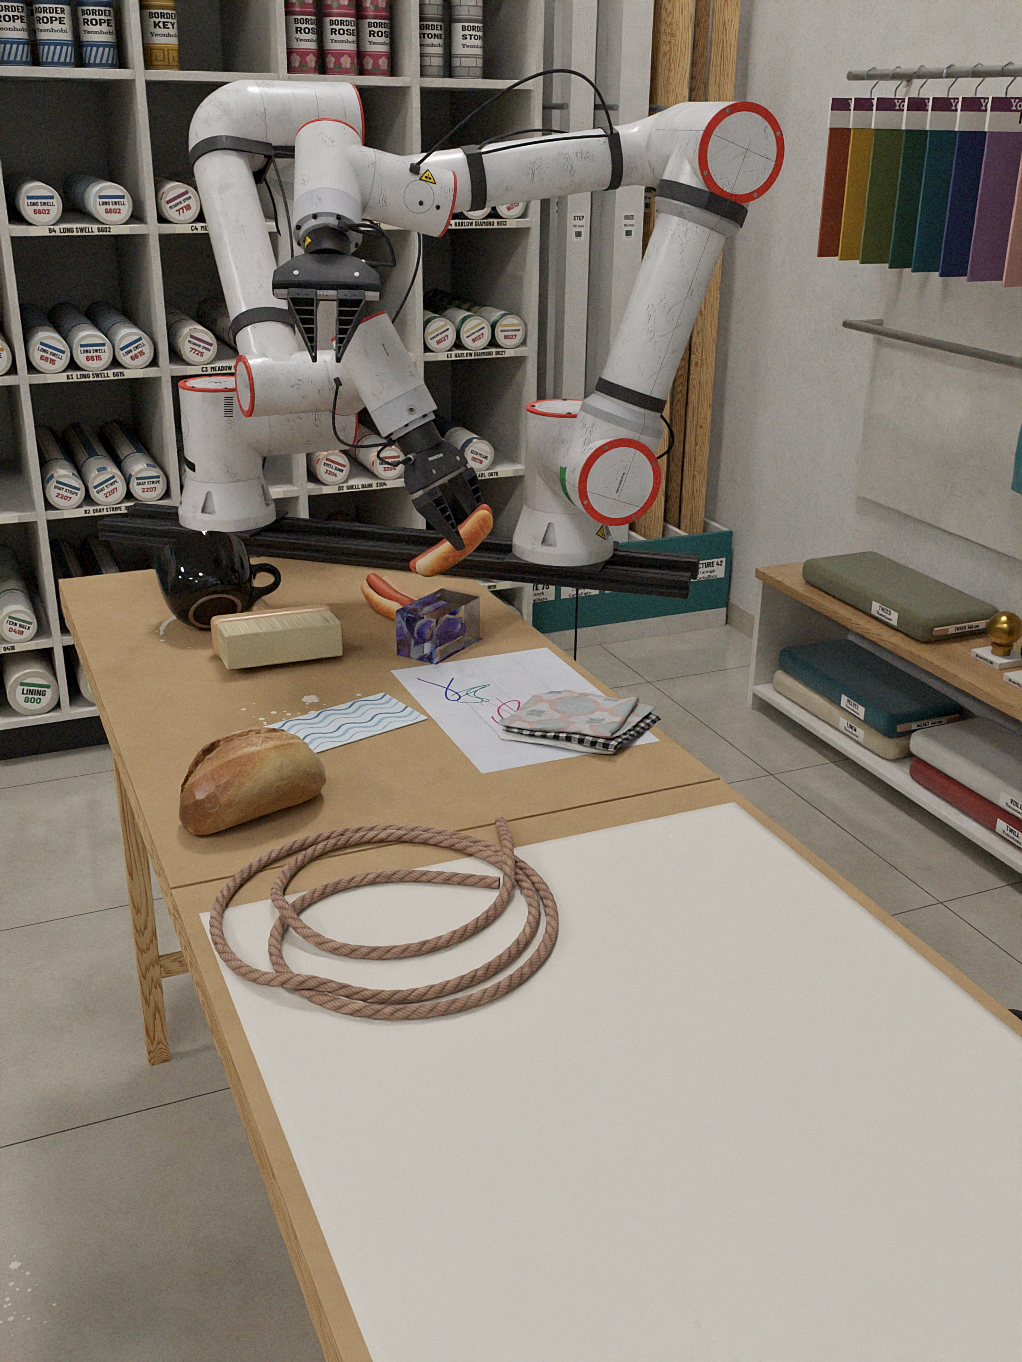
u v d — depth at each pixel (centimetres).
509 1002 102.1
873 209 282.7
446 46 345.4
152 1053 214.5
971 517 302.6
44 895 261.4
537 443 185.5
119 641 170.0
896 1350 73.7
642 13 335.9
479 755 141.3
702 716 344.7
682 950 108.8
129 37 270.1
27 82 310.2
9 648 302.5
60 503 295.7
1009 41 272.6
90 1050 218.6
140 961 207.5
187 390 196.9
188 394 197.0
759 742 330.9
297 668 162.7
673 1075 94.6
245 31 301.2
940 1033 99.4
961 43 284.8
